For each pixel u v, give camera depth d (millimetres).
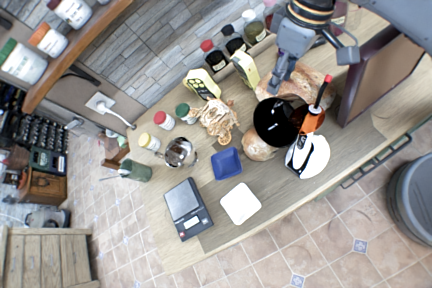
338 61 235
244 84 632
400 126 389
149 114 795
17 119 2433
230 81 663
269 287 1106
